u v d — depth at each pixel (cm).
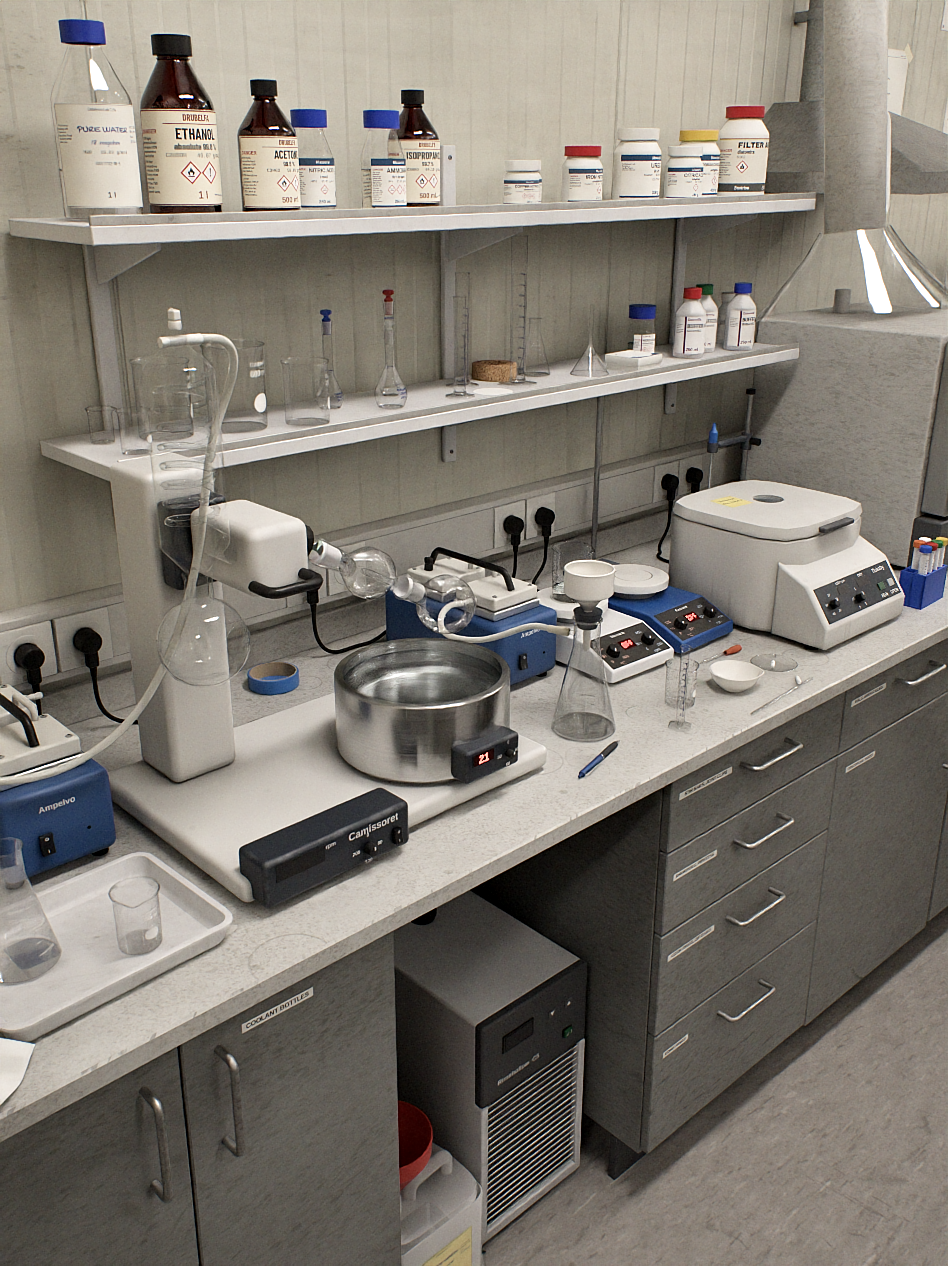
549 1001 196.7
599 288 245.2
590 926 203.7
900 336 243.2
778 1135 226.9
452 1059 194.4
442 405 191.0
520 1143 204.8
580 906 204.3
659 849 187.2
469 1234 189.2
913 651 220.0
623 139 220.5
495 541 236.4
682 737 182.9
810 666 208.7
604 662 200.2
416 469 224.3
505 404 200.5
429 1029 197.3
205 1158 134.7
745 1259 201.8
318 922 138.5
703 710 192.0
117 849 153.2
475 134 212.4
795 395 264.1
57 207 165.9
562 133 226.6
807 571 215.8
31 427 171.7
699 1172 218.6
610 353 231.6
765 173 243.8
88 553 183.0
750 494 232.3
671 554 233.5
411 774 159.2
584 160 208.7
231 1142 135.1
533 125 221.1
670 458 268.9
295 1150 144.8
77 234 147.4
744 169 240.6
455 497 233.3
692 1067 211.1
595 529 251.4
